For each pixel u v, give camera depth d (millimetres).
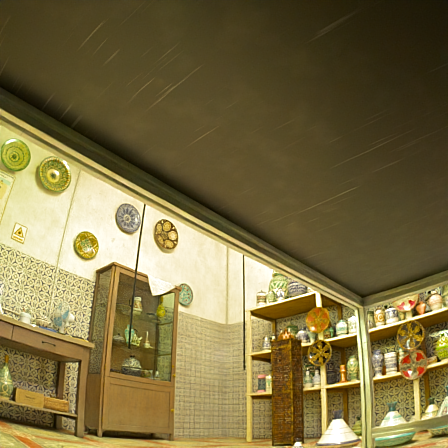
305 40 469
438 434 1621
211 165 720
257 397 3763
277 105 582
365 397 1247
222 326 4971
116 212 4248
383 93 543
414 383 2576
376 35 448
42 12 404
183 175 748
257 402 4168
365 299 1430
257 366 4413
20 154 3382
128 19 436
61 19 420
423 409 2808
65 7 404
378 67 498
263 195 808
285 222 909
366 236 973
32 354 2789
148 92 557
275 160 705
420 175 729
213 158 702
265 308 4105
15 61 471
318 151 679
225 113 600
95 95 555
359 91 545
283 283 4306
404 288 1326
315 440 3050
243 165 720
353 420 3265
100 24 438
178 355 4195
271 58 500
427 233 961
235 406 4353
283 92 558
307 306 4071
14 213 3177
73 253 3601
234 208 855
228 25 452
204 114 602
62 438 2044
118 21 437
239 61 507
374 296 1406
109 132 634
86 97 557
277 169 729
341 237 977
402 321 2908
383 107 570
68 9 408
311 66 509
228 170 734
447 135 613
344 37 458
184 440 3377
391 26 430
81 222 3809
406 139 635
